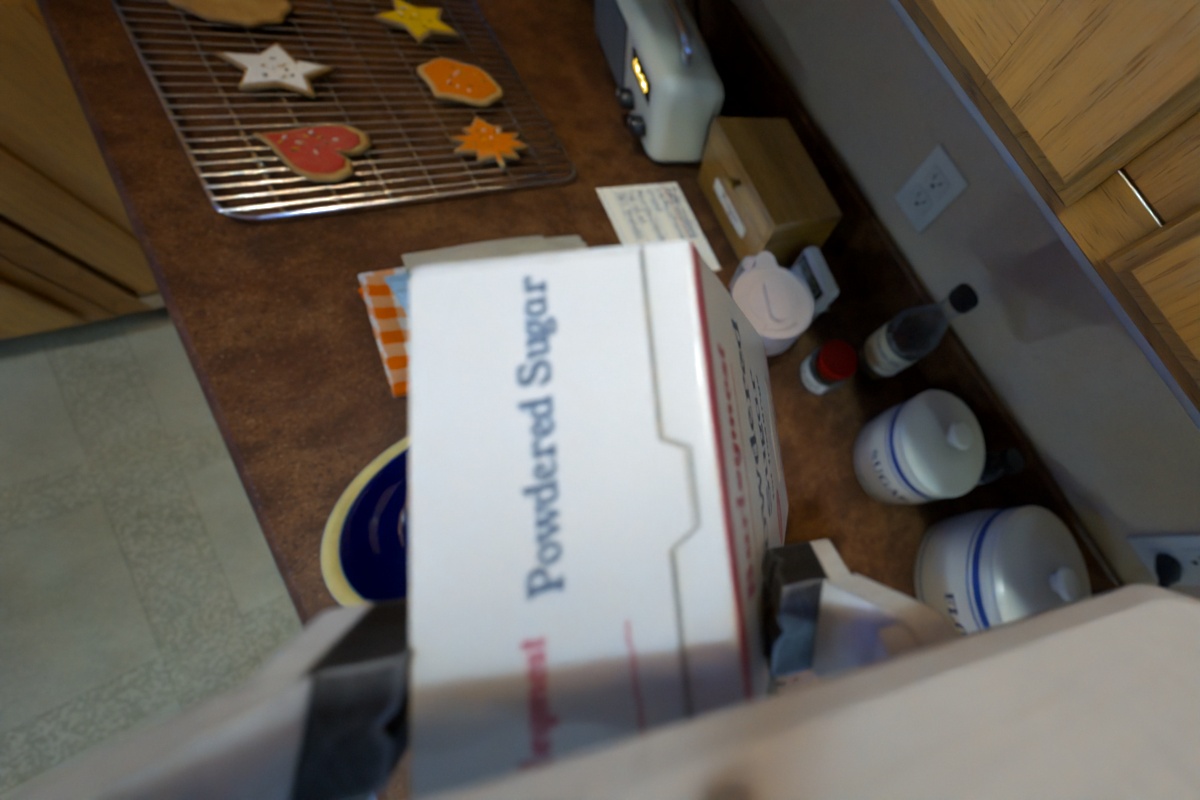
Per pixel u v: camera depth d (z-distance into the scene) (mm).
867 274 699
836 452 553
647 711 62
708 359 77
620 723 61
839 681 52
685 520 68
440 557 61
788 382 561
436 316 67
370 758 55
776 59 695
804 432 542
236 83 385
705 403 73
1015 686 53
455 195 453
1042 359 556
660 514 68
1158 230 136
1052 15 131
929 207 587
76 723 648
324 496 319
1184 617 72
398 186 430
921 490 468
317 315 359
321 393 341
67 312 712
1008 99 149
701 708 64
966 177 538
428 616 59
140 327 840
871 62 573
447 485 63
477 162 463
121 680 680
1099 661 59
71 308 724
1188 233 128
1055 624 66
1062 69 134
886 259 657
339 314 367
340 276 378
